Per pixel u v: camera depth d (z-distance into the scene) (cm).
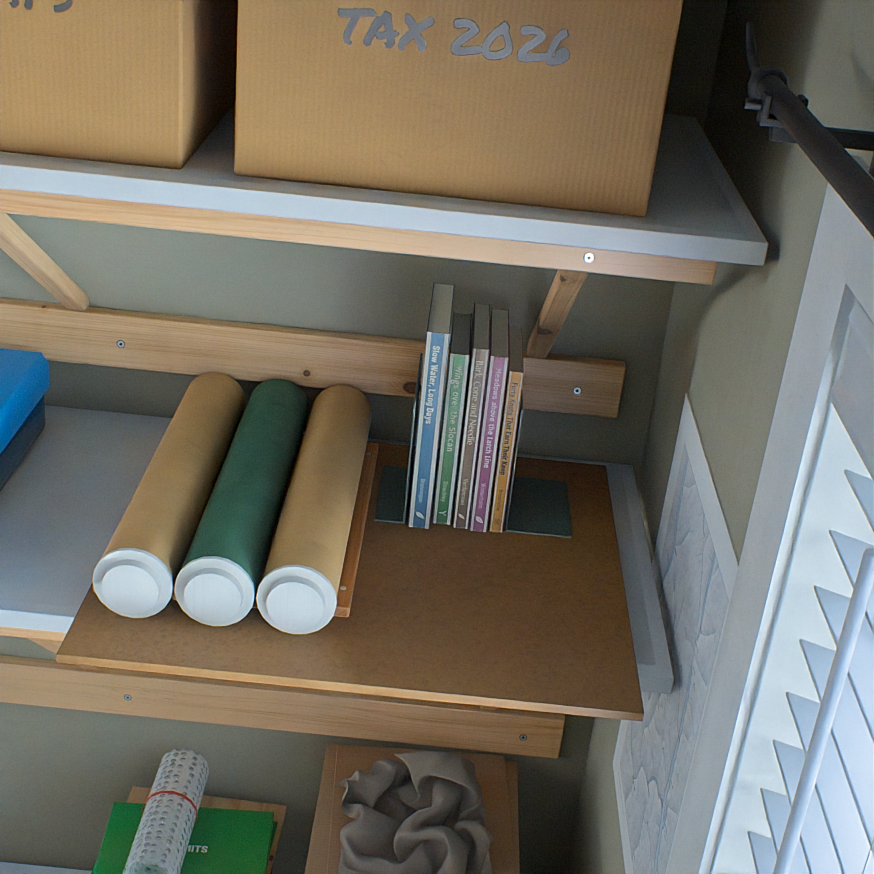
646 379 148.8
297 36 96.3
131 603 114.8
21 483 137.1
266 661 112.6
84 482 138.5
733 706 95.1
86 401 153.2
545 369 146.6
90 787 180.2
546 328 131.9
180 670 111.1
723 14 130.5
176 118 99.5
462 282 144.5
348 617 119.5
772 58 108.1
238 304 146.9
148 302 147.2
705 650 109.8
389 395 151.2
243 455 130.9
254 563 116.8
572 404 148.4
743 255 99.3
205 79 106.9
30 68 98.3
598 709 111.0
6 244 120.5
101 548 127.6
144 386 152.0
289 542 117.5
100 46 97.3
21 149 101.1
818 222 89.6
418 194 101.6
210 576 113.2
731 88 123.6
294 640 115.7
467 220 99.0
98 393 152.7
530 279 144.0
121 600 114.7
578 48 95.8
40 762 178.5
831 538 85.0
